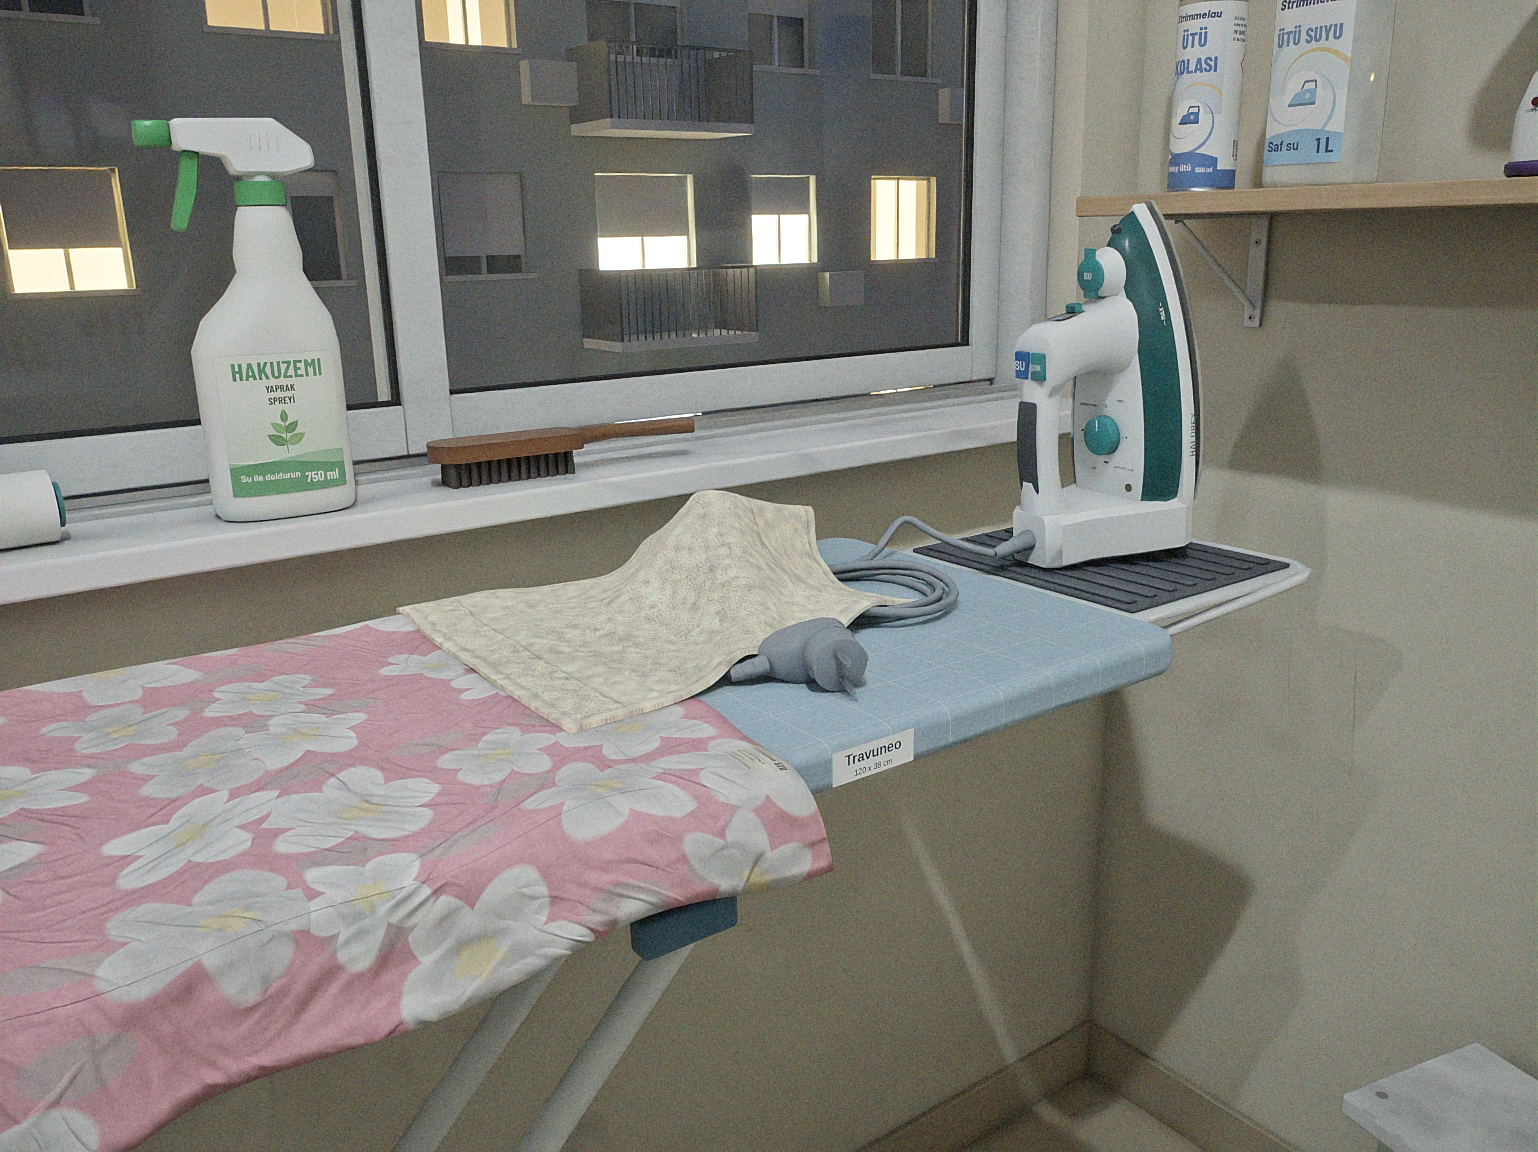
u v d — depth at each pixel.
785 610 0.852
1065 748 1.601
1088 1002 1.753
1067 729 1.595
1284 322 1.338
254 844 0.577
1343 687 1.357
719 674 0.757
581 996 1.223
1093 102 1.387
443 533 0.960
